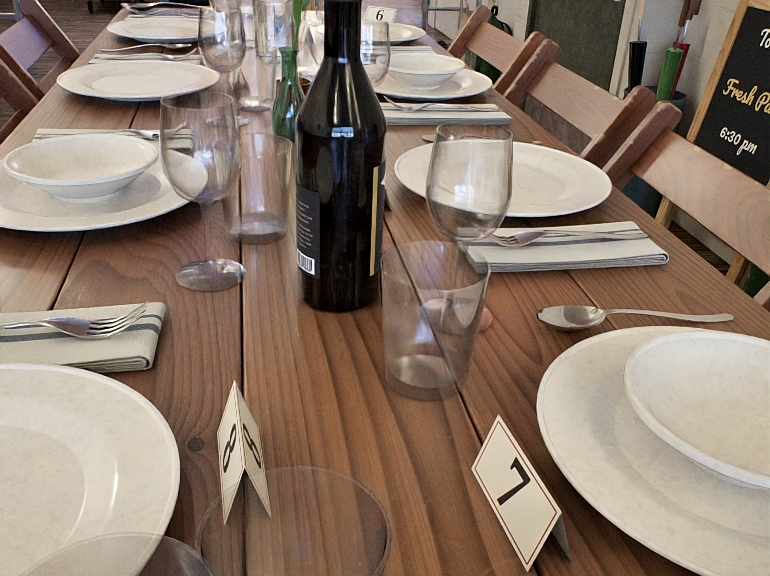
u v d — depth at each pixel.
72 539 0.401
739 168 2.303
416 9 7.574
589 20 3.136
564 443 0.477
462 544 0.426
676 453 0.487
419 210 0.864
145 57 1.473
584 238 0.785
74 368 0.521
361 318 0.643
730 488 0.460
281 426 0.511
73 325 0.577
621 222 0.824
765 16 2.252
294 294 0.676
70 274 0.690
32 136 1.044
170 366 0.567
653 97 1.240
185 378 0.555
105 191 0.803
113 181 0.788
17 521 0.412
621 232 0.802
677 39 2.517
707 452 0.472
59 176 0.851
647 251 0.758
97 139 0.896
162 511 0.411
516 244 0.755
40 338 0.572
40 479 0.442
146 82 1.301
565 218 0.862
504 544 0.427
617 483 0.447
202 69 1.367
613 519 0.417
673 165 1.104
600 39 3.047
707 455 0.423
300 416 0.522
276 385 0.552
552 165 0.980
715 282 0.733
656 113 1.150
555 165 0.978
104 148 0.892
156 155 0.838
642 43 2.634
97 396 0.499
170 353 0.583
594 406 0.518
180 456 0.480
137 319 0.570
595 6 3.076
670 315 0.653
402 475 0.474
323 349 0.598
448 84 1.387
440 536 0.430
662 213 2.658
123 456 0.450
